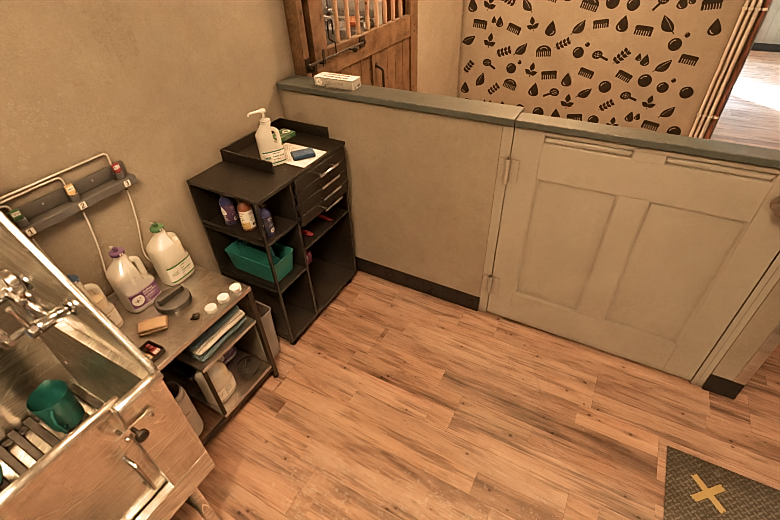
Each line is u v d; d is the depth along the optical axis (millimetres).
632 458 1686
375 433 1804
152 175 1666
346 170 2083
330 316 2338
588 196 1681
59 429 1371
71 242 1472
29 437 1409
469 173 1875
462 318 2293
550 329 2159
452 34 3802
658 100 3521
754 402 1854
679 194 1512
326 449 1757
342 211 2237
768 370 1976
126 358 1079
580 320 2036
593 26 3449
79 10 1305
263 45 1968
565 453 1711
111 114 1470
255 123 2057
